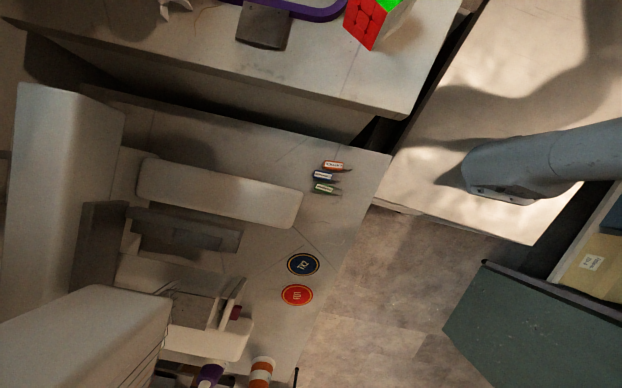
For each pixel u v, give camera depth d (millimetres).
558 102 393
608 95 390
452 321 1190
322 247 403
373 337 1254
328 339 1260
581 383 670
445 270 1160
